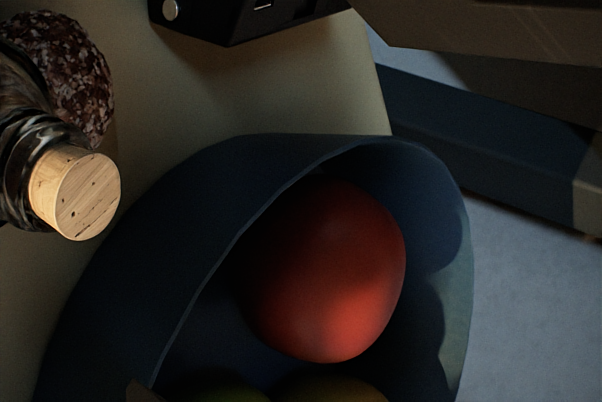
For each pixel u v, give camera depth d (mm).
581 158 536
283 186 313
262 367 426
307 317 355
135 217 335
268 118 388
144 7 325
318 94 408
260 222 367
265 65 378
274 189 312
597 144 539
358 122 436
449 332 447
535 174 542
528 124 560
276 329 360
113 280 321
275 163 330
